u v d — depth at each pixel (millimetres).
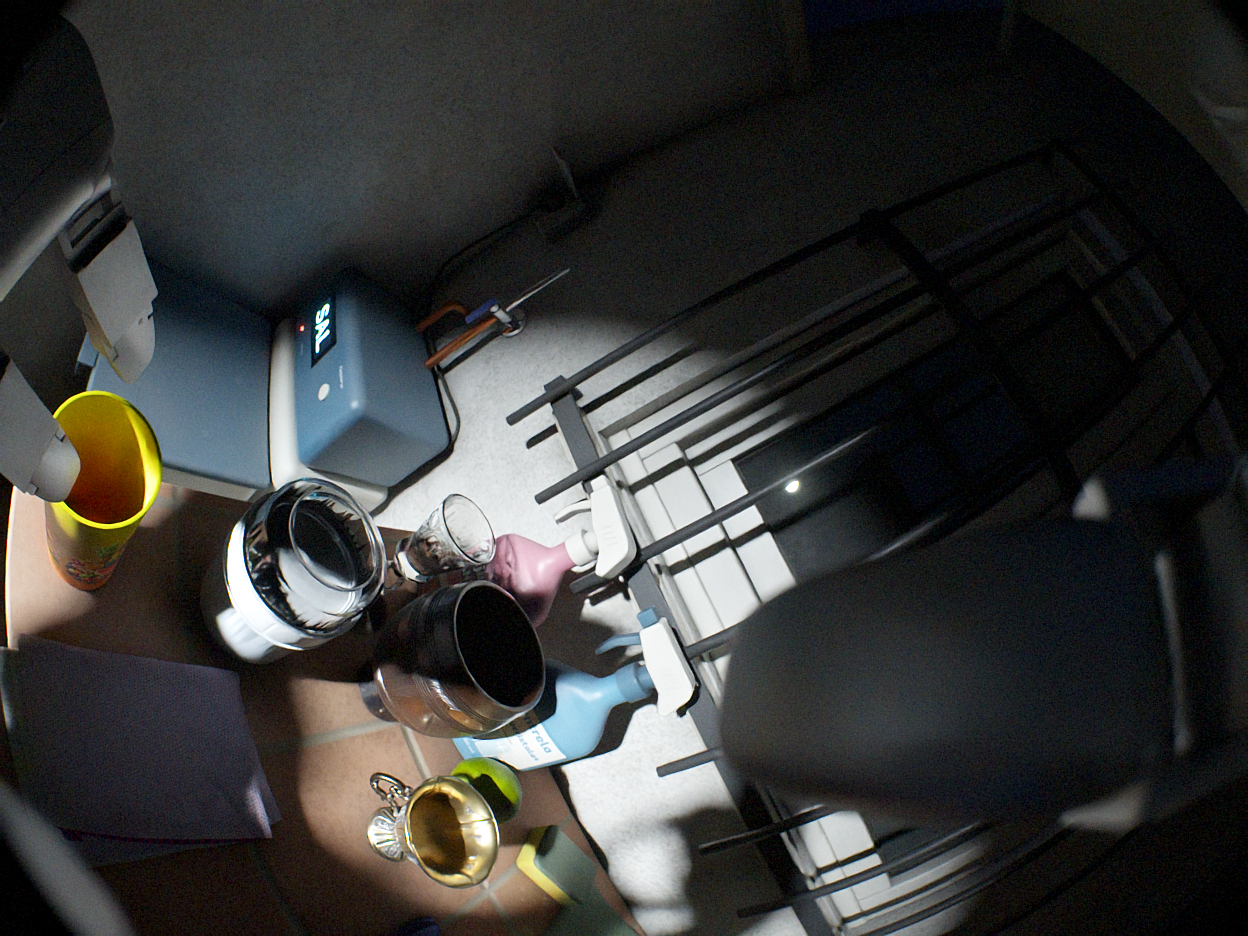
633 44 485
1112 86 403
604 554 421
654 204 650
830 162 576
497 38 407
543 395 533
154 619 178
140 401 302
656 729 479
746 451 580
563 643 537
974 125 512
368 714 323
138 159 232
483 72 448
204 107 255
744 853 407
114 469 151
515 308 669
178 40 144
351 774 267
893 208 451
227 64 229
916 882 345
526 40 426
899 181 535
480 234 713
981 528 460
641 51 501
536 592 429
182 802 120
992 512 459
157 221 329
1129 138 388
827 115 600
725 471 576
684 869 420
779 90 635
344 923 158
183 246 394
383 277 688
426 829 264
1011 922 205
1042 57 481
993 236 502
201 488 398
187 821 114
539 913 311
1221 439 302
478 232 707
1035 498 441
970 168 502
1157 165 358
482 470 629
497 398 649
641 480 586
